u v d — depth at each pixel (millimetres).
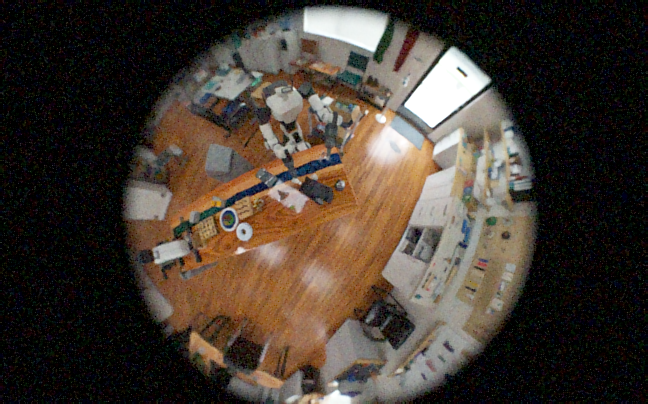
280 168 1113
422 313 1169
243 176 1074
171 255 667
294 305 1789
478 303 634
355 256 1916
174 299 1457
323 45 1281
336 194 1153
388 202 2002
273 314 1741
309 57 1616
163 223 1534
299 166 1130
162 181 1457
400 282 1365
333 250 1888
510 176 676
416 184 2078
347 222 1924
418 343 905
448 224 1125
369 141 2018
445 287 1104
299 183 1102
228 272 1697
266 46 1163
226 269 1696
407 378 638
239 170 1390
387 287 1951
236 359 849
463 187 1303
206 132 1718
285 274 1803
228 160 1149
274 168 1107
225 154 1112
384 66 1312
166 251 634
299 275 1823
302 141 1254
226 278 1686
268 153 1845
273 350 1678
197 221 976
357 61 1345
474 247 1004
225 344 1552
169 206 1574
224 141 1764
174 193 1601
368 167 1992
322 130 1696
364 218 1951
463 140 1371
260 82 1805
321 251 1871
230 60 1586
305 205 1123
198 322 1509
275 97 658
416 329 1072
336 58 1496
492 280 621
